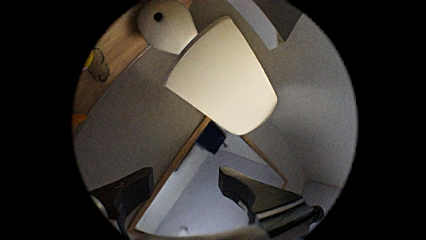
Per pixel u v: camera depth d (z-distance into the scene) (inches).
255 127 9.44
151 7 5.51
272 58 13.37
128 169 12.48
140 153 13.27
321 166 25.98
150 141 13.89
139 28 6.64
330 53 7.99
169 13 5.91
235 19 11.47
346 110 10.99
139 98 13.15
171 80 7.38
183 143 15.97
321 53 8.75
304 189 38.17
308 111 16.30
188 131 16.30
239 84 7.33
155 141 14.19
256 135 22.87
